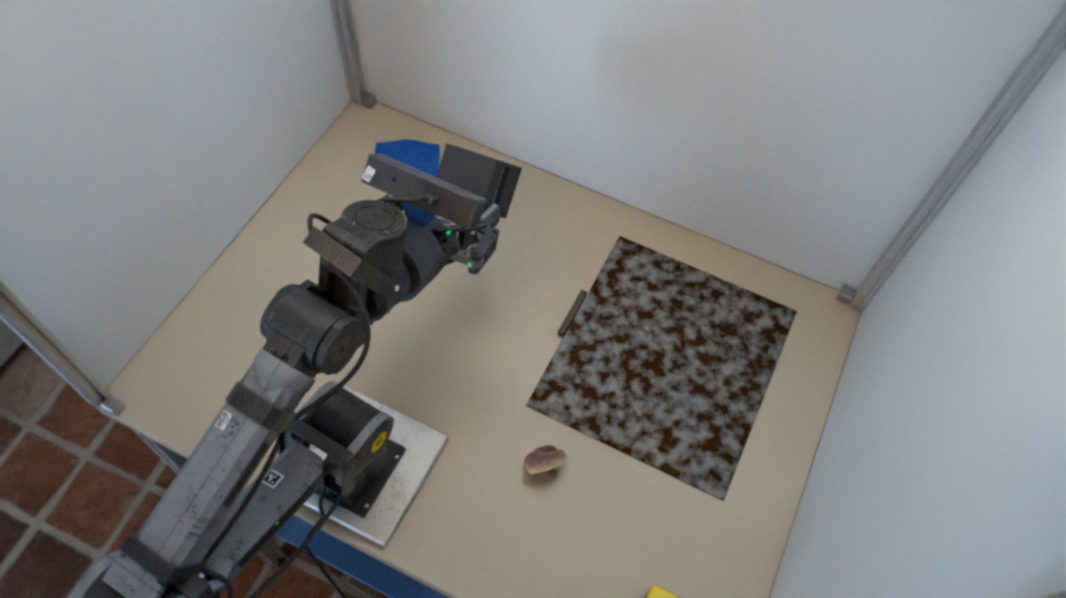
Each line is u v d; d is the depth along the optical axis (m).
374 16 1.177
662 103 1.059
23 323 0.855
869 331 1.060
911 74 0.868
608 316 1.145
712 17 0.924
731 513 1.011
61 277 0.906
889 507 0.678
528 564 0.968
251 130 1.118
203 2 0.934
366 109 1.328
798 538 0.946
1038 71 0.783
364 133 1.301
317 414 0.881
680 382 1.097
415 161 1.242
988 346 0.615
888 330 0.958
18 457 1.895
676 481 1.029
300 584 1.780
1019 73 0.794
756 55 0.937
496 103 1.206
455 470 1.023
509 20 1.066
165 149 0.976
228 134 1.075
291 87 1.164
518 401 1.075
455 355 1.106
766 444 1.060
